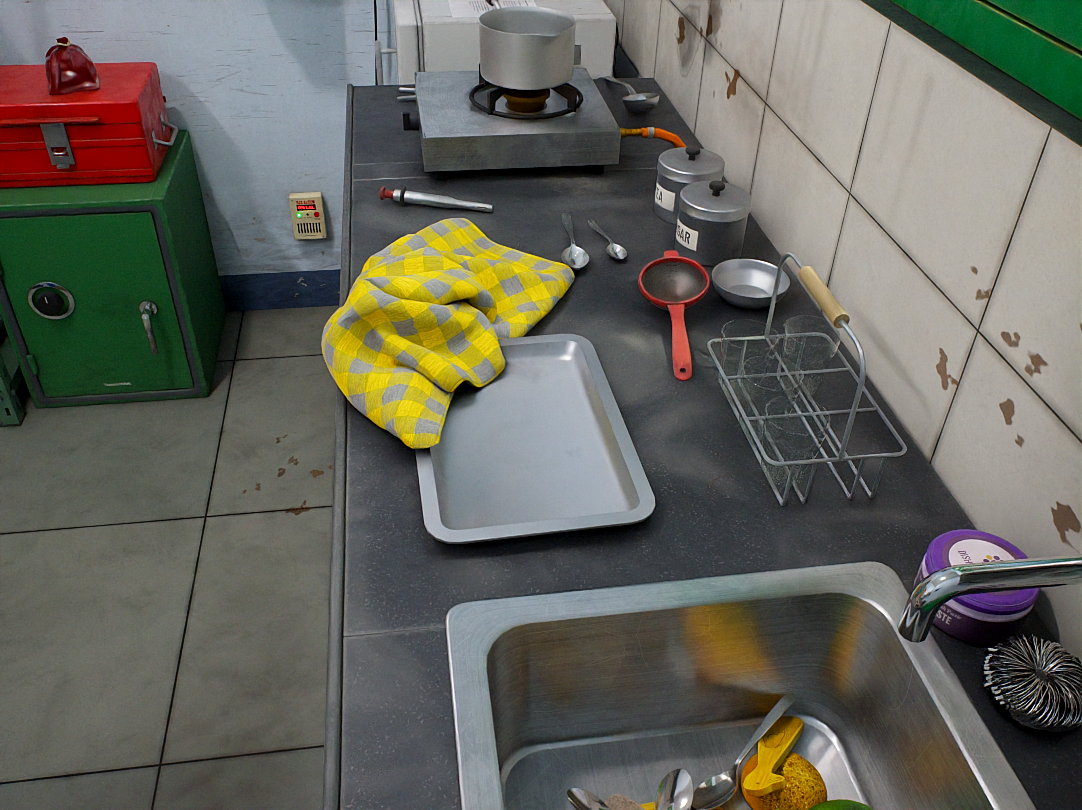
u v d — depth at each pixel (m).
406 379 1.012
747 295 1.248
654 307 1.222
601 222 1.409
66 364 2.303
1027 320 0.826
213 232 2.590
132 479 2.171
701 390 1.082
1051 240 0.788
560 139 1.485
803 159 1.256
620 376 1.100
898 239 1.030
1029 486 0.839
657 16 1.885
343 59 2.365
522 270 1.211
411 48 1.880
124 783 1.582
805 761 0.868
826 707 0.921
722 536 0.898
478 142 1.468
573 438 1.007
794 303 1.238
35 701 1.702
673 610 0.828
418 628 0.804
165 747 1.636
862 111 1.089
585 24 1.902
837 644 0.878
